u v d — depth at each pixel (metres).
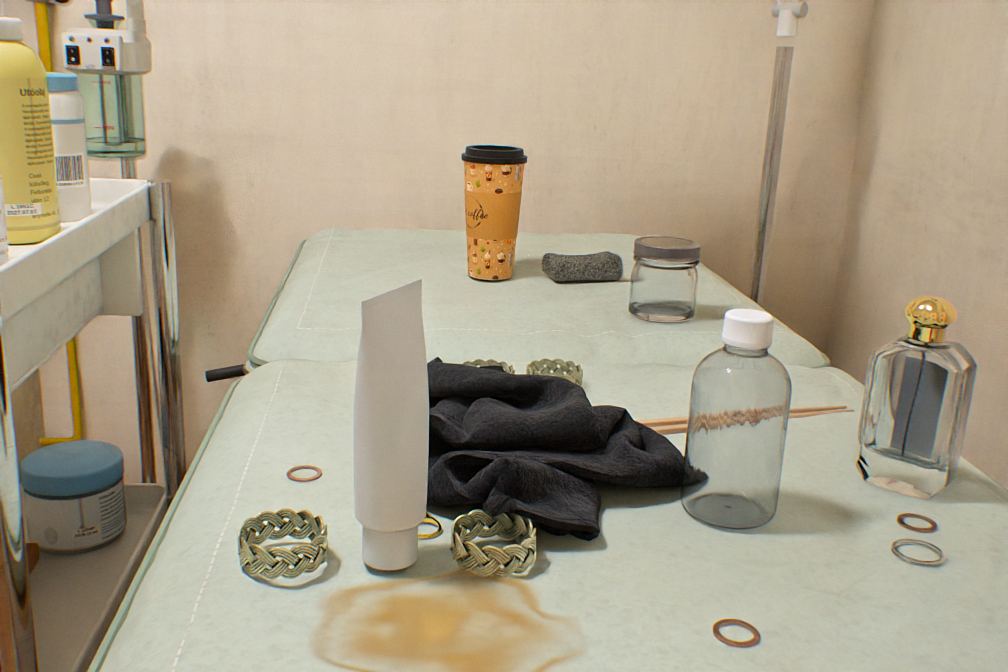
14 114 0.754
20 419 1.853
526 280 1.277
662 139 1.940
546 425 0.675
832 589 0.572
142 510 1.052
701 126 1.940
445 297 1.174
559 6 1.850
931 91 1.700
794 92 1.938
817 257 2.039
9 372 0.715
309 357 0.998
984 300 1.539
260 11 1.803
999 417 1.498
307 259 1.385
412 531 0.562
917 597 0.564
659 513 0.650
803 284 2.053
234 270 1.932
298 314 1.097
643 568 0.582
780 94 1.623
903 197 1.788
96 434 1.999
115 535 0.980
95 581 0.915
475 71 1.869
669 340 1.056
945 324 0.661
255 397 0.847
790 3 1.589
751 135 1.954
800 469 0.728
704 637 0.515
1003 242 1.493
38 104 0.768
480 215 1.231
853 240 1.982
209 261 1.922
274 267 1.937
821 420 0.826
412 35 1.840
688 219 1.990
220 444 0.756
